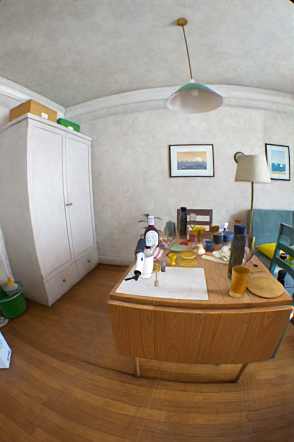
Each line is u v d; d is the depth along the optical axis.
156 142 2.239
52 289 1.659
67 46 0.990
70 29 0.788
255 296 0.604
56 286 1.728
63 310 1.583
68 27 0.759
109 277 2.339
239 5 0.496
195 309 0.622
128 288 0.754
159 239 1.370
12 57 0.881
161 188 2.354
